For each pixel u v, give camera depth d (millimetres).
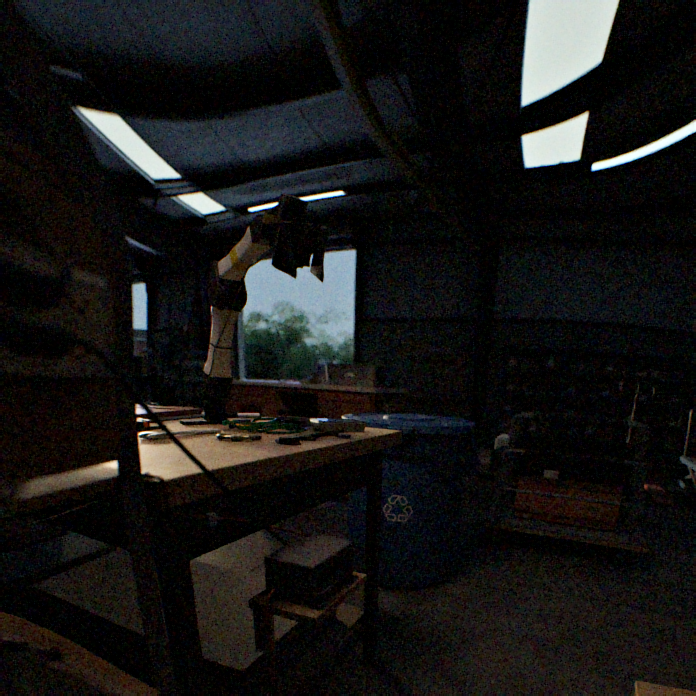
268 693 1140
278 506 991
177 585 698
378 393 2892
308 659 1288
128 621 1240
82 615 1272
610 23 5136
